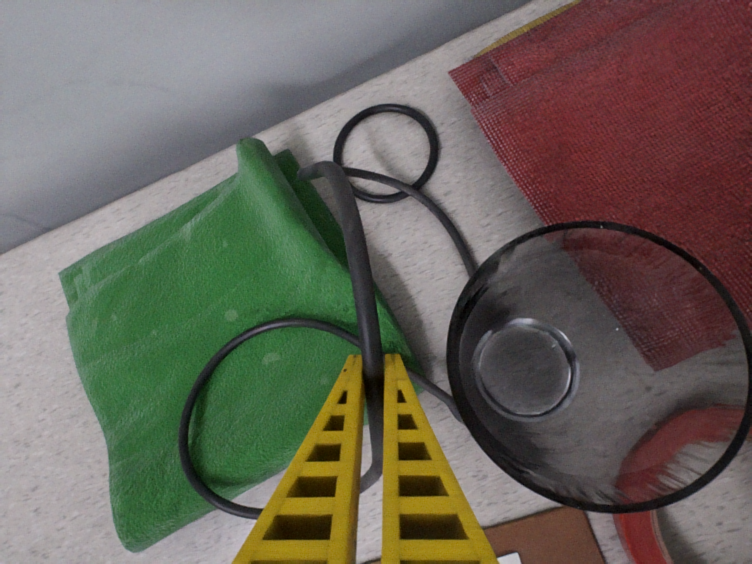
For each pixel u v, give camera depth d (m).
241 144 0.283
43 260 0.343
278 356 0.286
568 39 0.274
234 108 0.342
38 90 0.271
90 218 0.344
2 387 0.327
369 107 0.315
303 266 0.279
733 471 0.240
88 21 0.246
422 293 0.288
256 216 0.300
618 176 0.253
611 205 0.251
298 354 0.283
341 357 0.269
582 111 0.261
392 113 0.317
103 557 0.290
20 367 0.328
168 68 0.290
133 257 0.318
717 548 0.235
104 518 0.295
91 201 0.378
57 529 0.299
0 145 0.297
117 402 0.295
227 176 0.330
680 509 0.241
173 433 0.279
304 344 0.284
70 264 0.338
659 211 0.246
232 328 0.296
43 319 0.333
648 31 0.263
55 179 0.341
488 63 0.287
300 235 0.270
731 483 0.239
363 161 0.313
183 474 0.260
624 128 0.257
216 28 0.277
